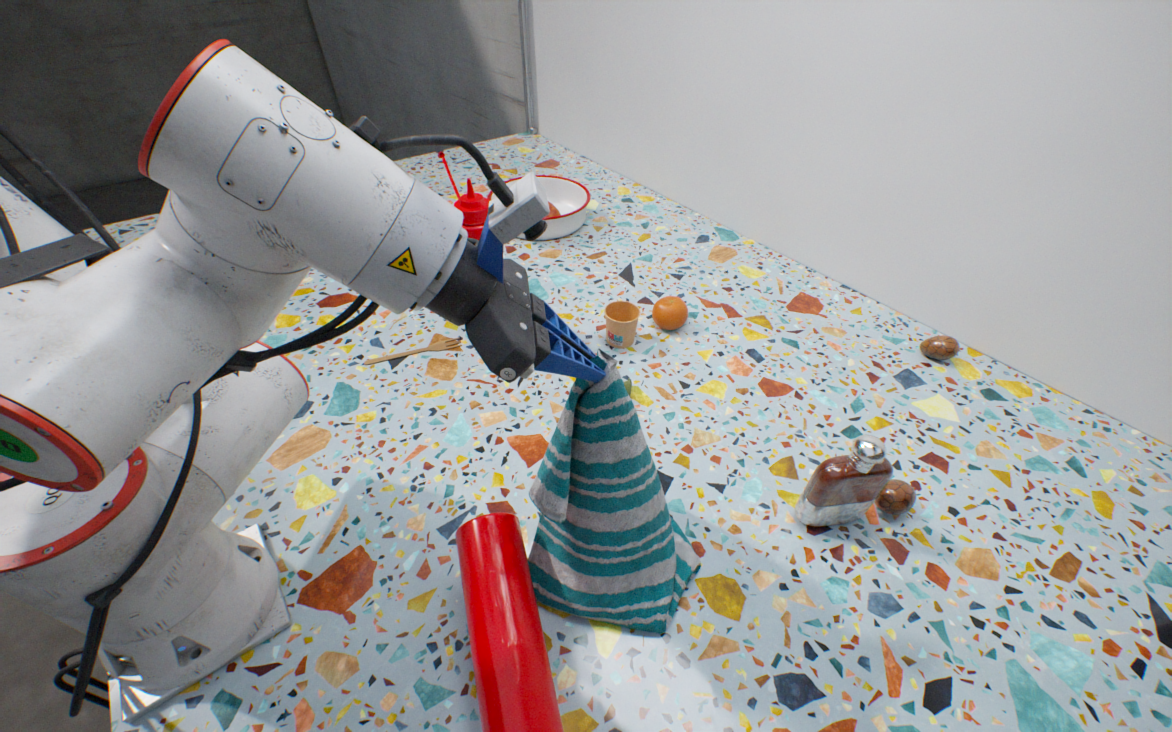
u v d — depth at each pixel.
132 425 0.241
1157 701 0.478
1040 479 0.666
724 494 0.640
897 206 0.868
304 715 0.457
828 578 0.561
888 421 0.738
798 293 0.983
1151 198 0.629
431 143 0.277
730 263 1.063
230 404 0.471
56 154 2.789
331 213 0.256
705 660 0.497
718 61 1.025
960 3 0.695
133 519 0.376
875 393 0.781
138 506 0.379
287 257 0.282
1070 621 0.531
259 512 0.608
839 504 0.569
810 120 0.926
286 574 0.553
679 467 0.669
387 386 0.771
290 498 0.623
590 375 0.393
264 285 0.296
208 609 0.456
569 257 1.068
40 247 0.251
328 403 0.743
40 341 0.218
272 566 0.535
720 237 1.147
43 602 0.363
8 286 0.229
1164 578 0.568
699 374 0.805
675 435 0.710
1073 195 0.685
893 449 0.699
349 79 3.143
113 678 0.476
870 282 0.963
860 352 0.853
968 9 0.691
